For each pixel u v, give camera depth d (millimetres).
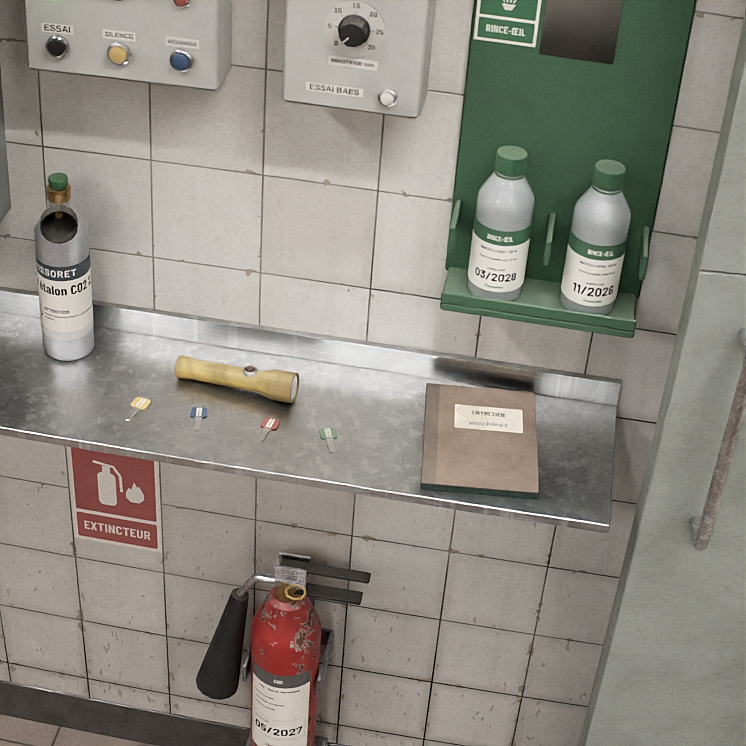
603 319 1832
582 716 2420
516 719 2450
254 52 1801
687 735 2132
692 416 1773
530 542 2207
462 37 1746
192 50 1735
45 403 1935
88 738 2649
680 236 1858
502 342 1999
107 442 1880
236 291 2020
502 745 2496
